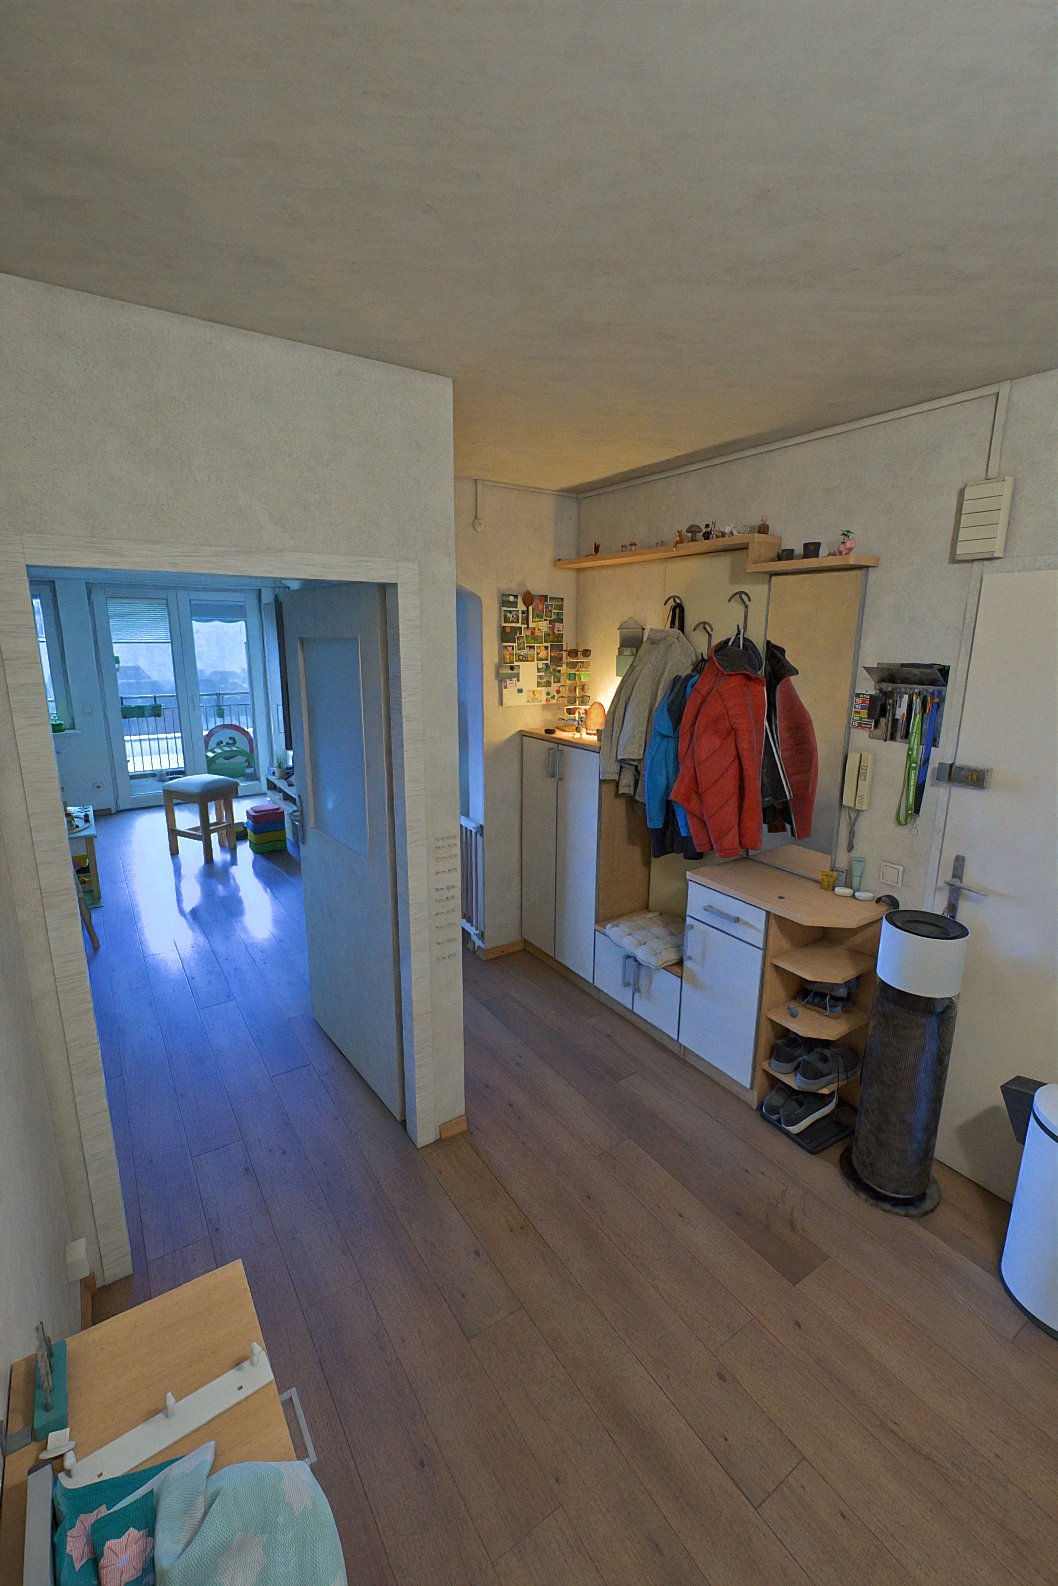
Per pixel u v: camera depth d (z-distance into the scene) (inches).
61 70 36.34
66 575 251.58
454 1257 81.38
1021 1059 86.22
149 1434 33.68
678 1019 118.35
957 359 73.33
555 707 153.55
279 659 247.79
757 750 109.69
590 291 59.37
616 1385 67.66
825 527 100.45
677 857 133.13
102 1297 76.17
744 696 107.26
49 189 46.18
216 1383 35.97
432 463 80.60
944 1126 95.45
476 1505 58.27
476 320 65.06
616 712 127.01
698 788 111.57
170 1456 32.95
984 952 88.37
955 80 36.53
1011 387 79.34
